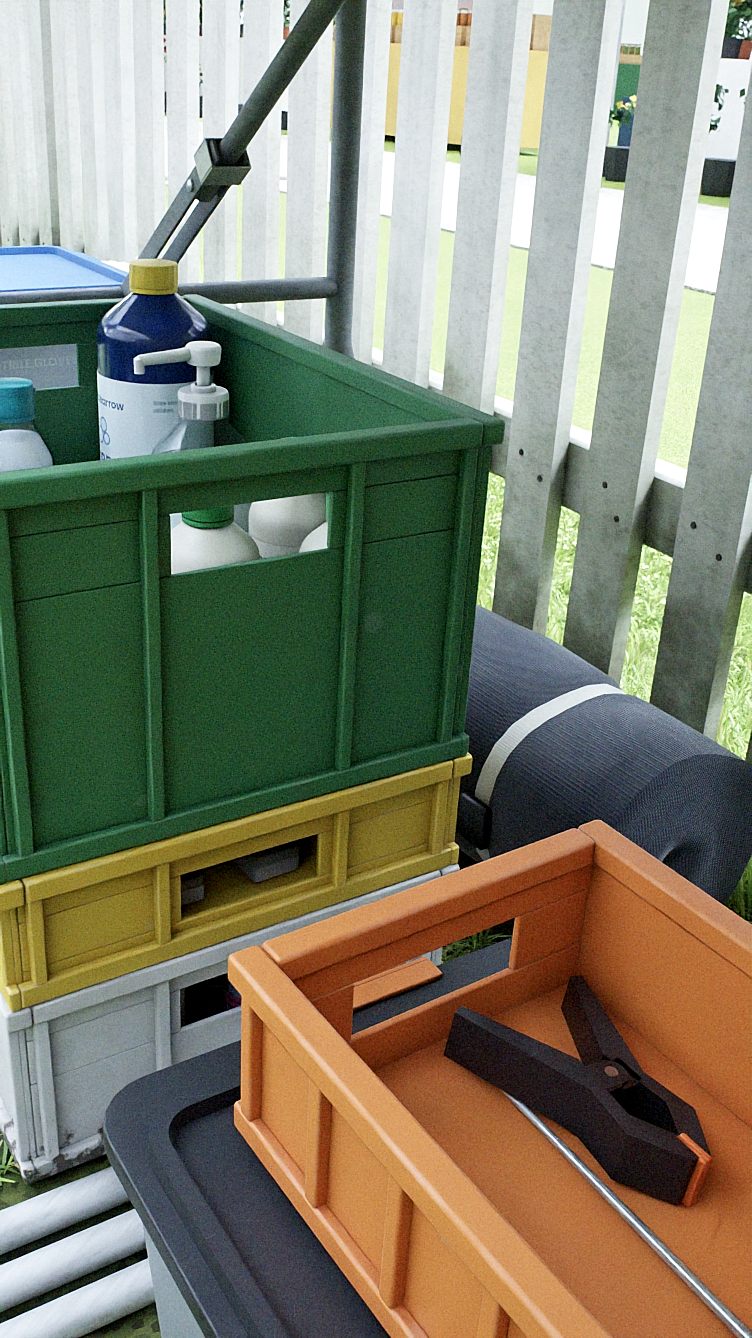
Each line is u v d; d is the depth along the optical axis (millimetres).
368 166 1361
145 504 591
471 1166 511
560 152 1104
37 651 599
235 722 679
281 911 746
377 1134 415
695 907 535
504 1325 384
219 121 1629
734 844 938
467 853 999
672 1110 516
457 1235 384
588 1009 570
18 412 876
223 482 615
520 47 1132
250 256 1629
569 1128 525
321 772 724
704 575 1058
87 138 2020
